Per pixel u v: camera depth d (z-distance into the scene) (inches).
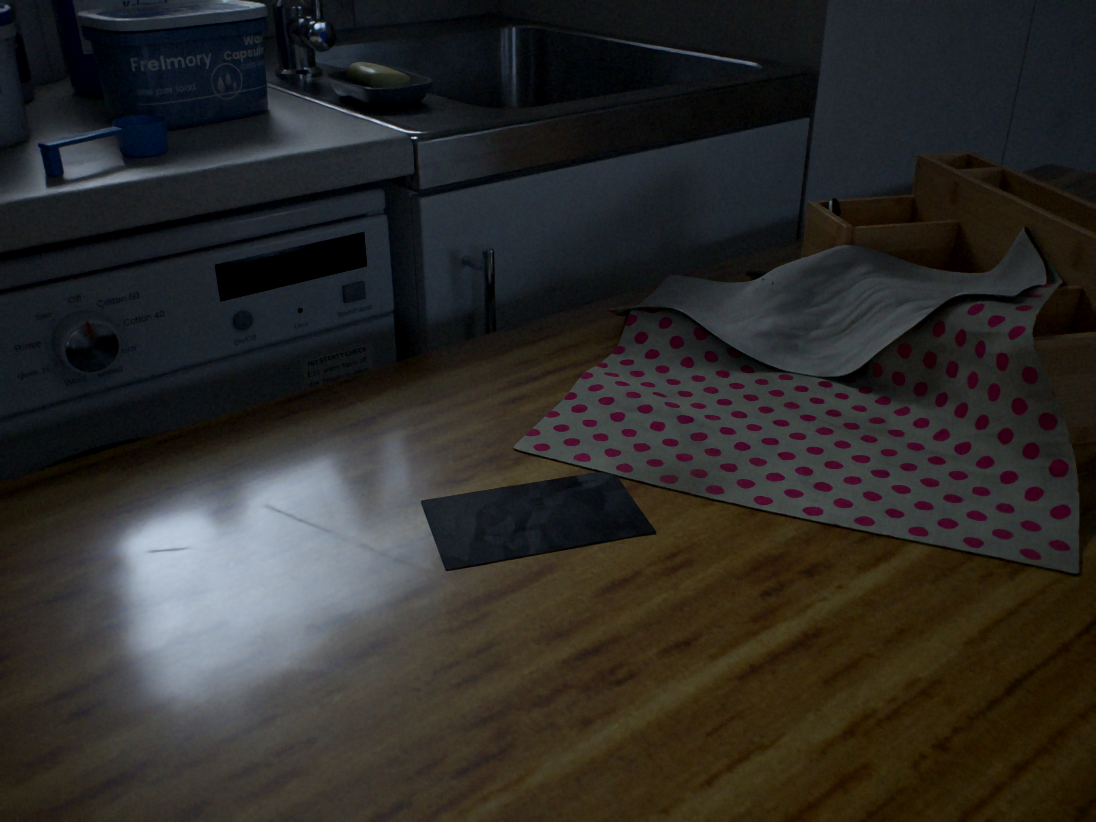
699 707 19.54
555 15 61.70
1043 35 59.65
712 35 52.77
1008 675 20.31
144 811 17.42
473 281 40.06
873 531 24.62
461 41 60.01
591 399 30.49
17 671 20.46
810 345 33.61
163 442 28.59
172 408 35.58
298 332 37.40
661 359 32.92
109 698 19.78
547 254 41.94
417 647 21.05
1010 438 26.81
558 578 23.09
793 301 34.95
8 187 30.13
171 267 33.60
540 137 39.46
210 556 23.85
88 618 21.89
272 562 23.64
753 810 17.41
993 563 23.58
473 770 18.18
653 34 55.94
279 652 20.93
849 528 24.83
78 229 30.16
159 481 26.77
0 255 31.04
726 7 51.56
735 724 19.15
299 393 31.25
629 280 45.48
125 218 30.88
